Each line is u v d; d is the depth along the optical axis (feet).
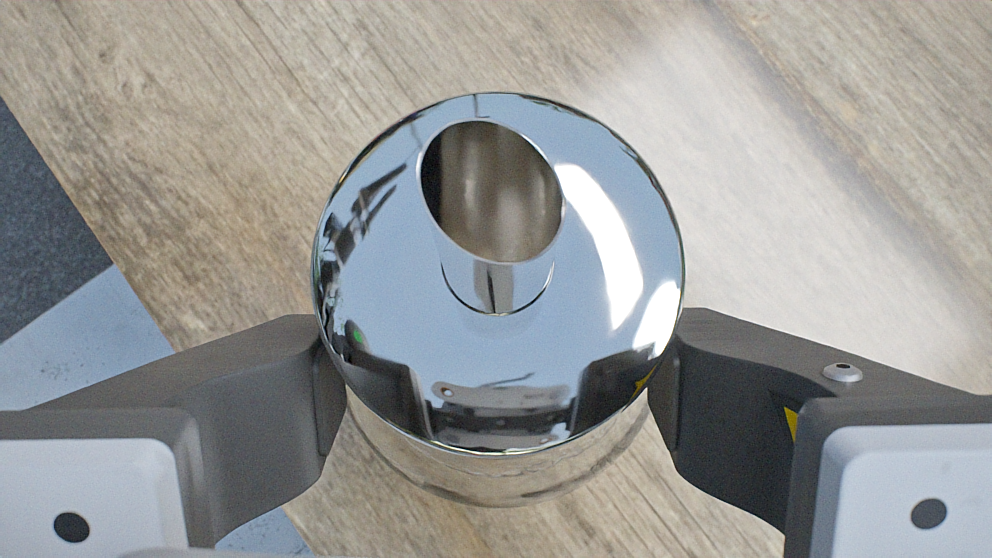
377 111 0.762
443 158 0.276
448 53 0.772
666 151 0.751
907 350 0.714
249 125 0.761
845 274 0.727
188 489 0.226
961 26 0.770
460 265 0.278
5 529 0.207
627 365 0.360
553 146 0.376
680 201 0.742
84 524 0.207
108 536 0.208
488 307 0.345
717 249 0.733
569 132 0.380
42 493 0.204
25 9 0.787
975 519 0.206
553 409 0.356
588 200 0.369
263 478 0.376
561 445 0.360
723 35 0.772
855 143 0.750
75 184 0.753
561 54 0.770
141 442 0.212
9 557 0.210
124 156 0.757
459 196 0.328
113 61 0.775
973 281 0.724
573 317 0.359
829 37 0.770
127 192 0.751
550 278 0.362
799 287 0.725
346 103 0.764
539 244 0.384
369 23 0.779
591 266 0.363
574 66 0.768
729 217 0.738
